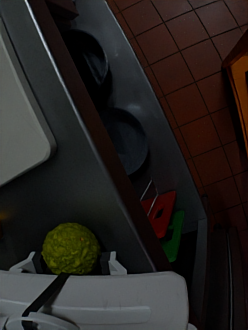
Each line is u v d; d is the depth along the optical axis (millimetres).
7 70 208
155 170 878
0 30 202
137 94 818
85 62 835
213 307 589
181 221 798
